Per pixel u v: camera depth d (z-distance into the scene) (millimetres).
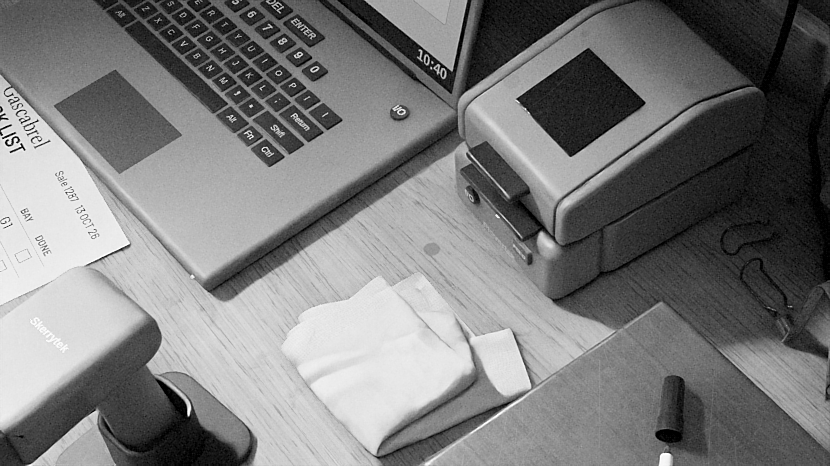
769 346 981
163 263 1050
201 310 1024
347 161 1074
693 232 1040
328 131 1092
